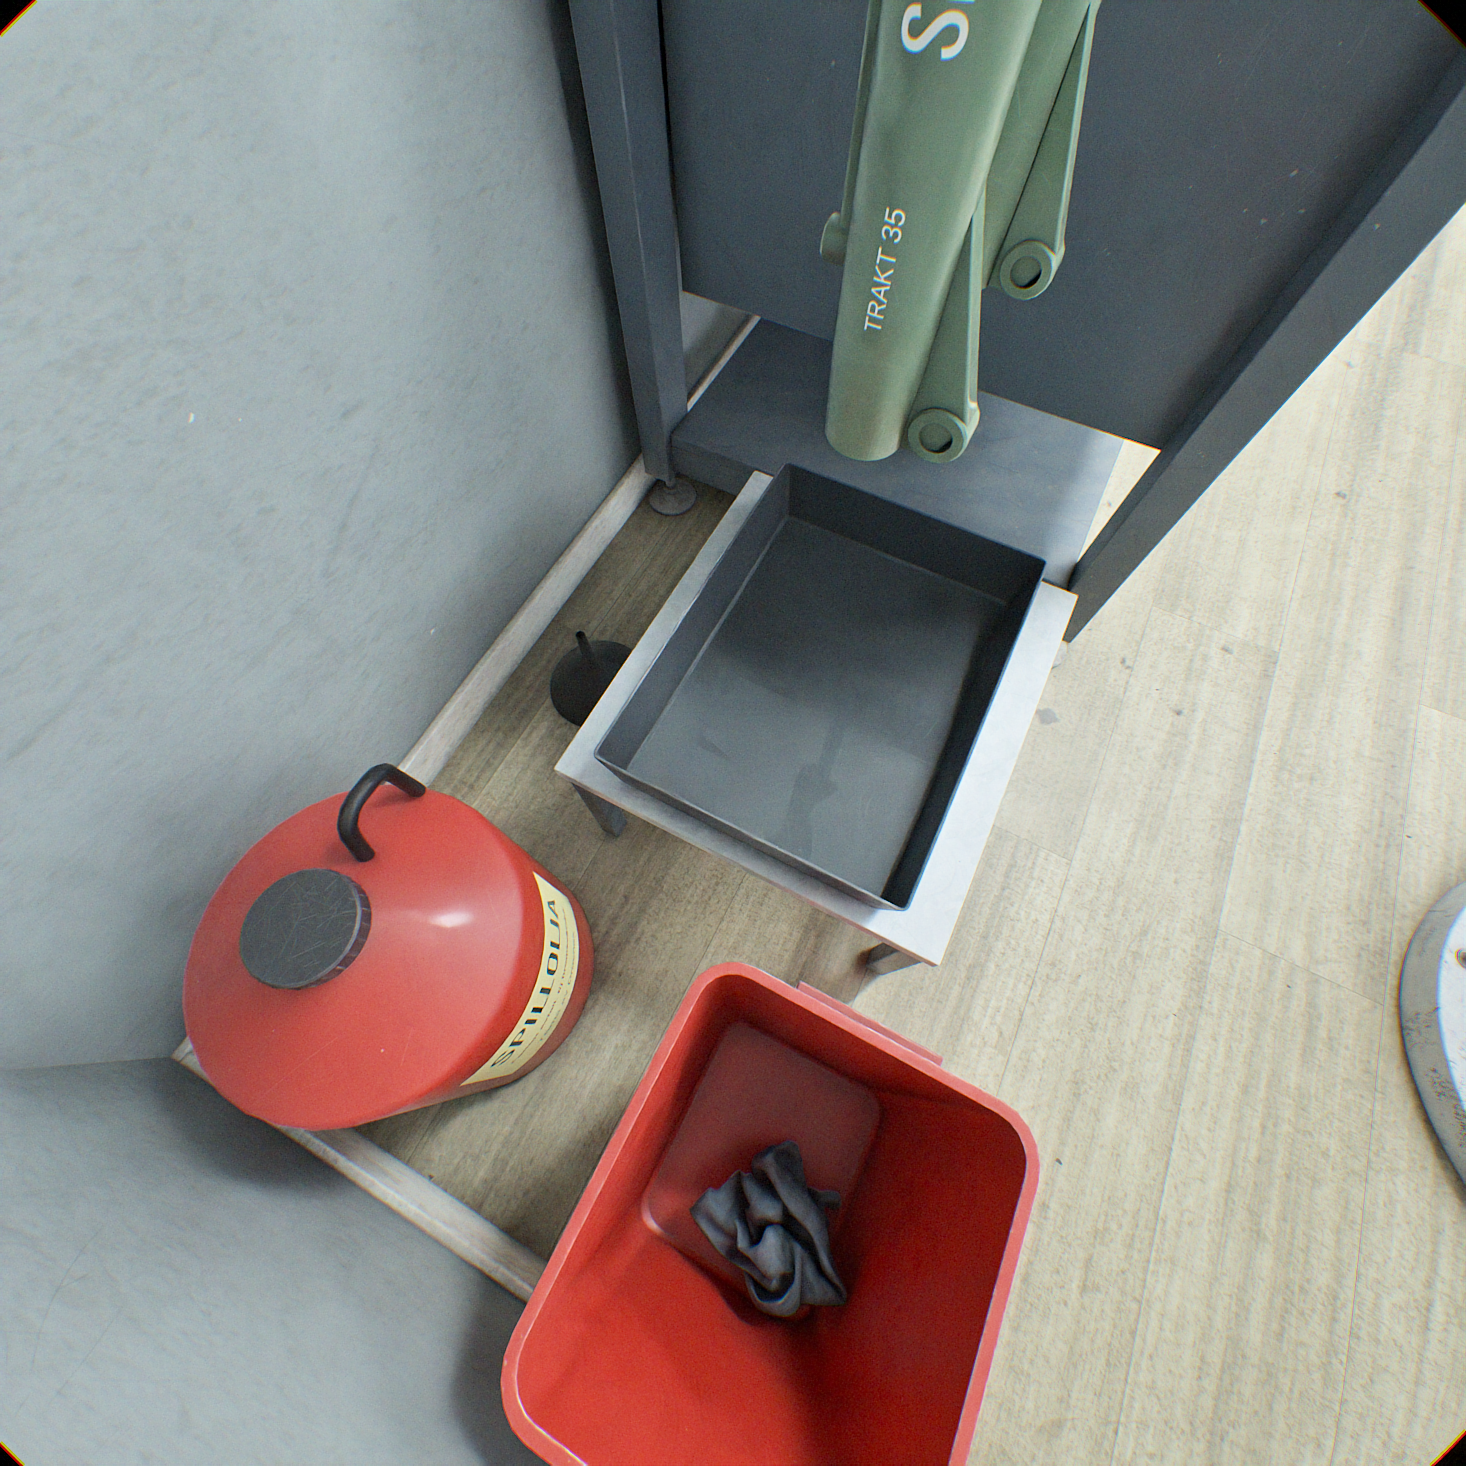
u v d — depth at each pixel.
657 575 1.046
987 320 0.682
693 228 0.748
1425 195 0.429
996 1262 0.422
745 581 0.748
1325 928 0.826
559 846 0.871
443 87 0.530
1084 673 0.972
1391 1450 0.633
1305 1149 0.732
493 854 0.557
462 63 0.536
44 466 0.411
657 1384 0.477
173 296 0.431
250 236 0.455
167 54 0.383
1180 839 0.871
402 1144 0.736
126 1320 0.398
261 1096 0.483
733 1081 0.755
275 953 0.456
